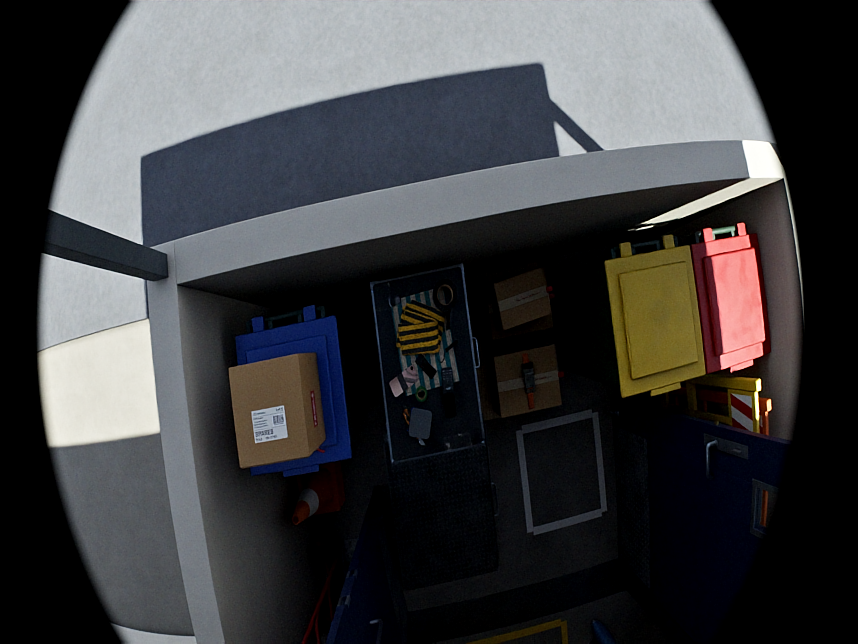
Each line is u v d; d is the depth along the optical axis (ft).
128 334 8.237
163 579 8.044
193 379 4.491
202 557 4.226
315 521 7.957
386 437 7.599
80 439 8.141
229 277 4.611
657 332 5.159
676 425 5.741
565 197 4.385
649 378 5.202
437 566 7.867
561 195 4.385
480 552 7.867
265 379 4.334
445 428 5.586
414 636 7.860
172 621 8.007
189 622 8.012
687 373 5.206
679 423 5.658
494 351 7.679
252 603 5.072
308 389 4.586
